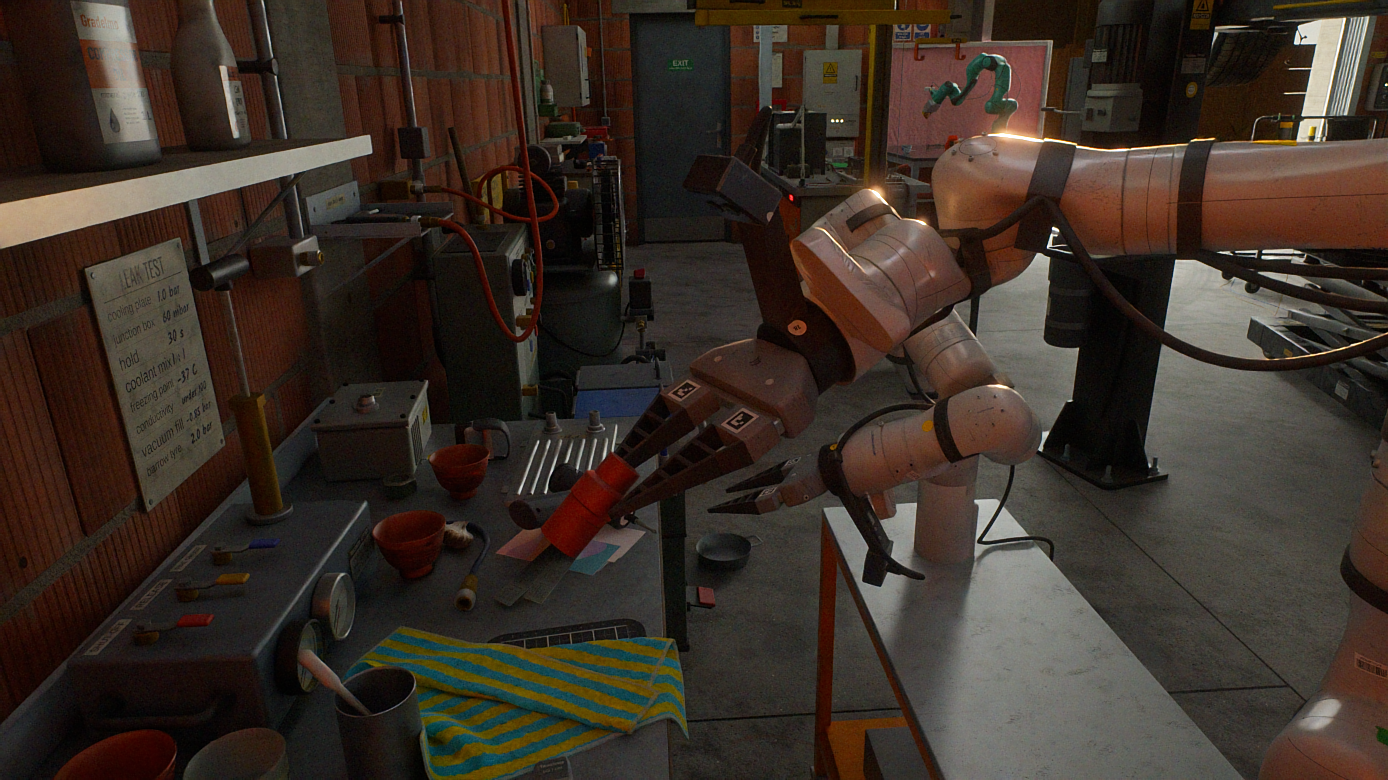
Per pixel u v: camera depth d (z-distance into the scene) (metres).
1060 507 3.150
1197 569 2.743
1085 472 3.374
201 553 0.969
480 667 0.919
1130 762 1.026
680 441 3.788
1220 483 3.314
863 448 0.951
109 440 0.990
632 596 1.060
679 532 2.067
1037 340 5.150
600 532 1.208
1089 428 3.508
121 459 1.011
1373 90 8.229
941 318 0.638
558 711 0.852
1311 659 2.315
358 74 1.919
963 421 0.888
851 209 1.057
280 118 1.353
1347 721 0.616
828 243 0.527
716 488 3.344
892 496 1.017
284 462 1.365
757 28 7.747
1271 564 2.764
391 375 2.083
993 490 3.289
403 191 2.032
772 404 0.519
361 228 1.544
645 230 8.425
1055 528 3.005
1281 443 3.662
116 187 0.651
